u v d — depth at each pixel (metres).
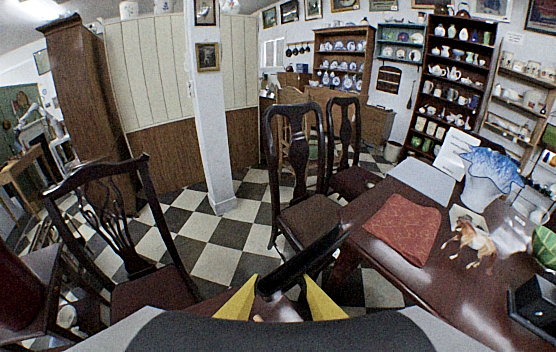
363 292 1.012
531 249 0.293
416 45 1.724
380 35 2.111
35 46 1.993
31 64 2.134
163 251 1.301
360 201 0.669
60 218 0.430
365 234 0.532
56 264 0.483
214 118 1.241
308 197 1.160
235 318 0.080
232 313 0.086
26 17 1.053
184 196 1.903
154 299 0.579
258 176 2.234
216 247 1.368
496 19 0.702
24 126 1.504
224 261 1.264
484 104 1.278
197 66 0.992
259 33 4.694
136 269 0.653
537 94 0.589
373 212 0.614
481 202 0.516
